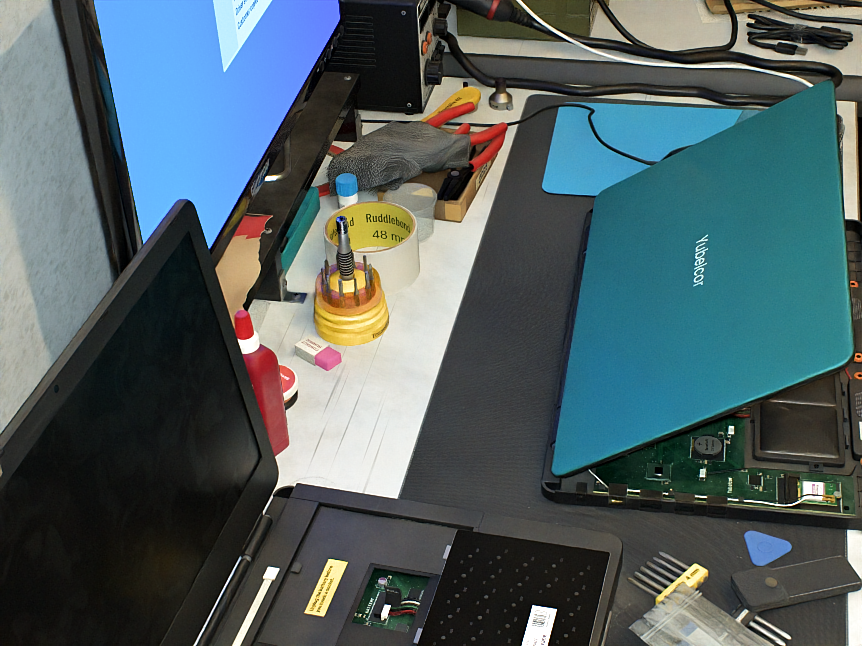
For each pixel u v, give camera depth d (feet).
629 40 5.140
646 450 3.634
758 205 3.792
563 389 3.752
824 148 3.799
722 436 3.658
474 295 4.200
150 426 2.941
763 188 3.839
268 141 4.060
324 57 4.508
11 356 3.404
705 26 5.319
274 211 4.191
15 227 3.365
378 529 3.407
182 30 3.368
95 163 3.075
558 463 3.490
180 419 3.057
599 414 3.536
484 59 5.216
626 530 3.450
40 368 3.555
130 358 2.861
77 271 3.707
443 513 3.419
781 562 3.350
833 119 3.880
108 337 2.776
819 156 3.785
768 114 4.118
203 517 3.165
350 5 4.809
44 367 3.576
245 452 3.349
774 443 3.604
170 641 3.036
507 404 3.822
